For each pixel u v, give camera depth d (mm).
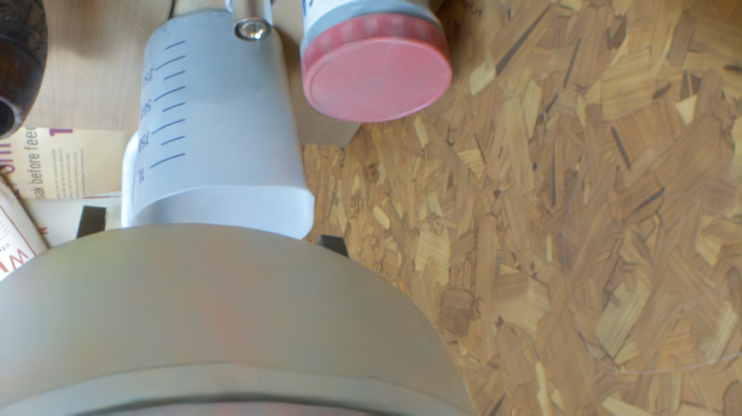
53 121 655
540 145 424
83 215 135
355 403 61
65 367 83
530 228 436
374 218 669
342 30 429
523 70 438
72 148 1406
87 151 1422
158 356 83
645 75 334
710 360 299
